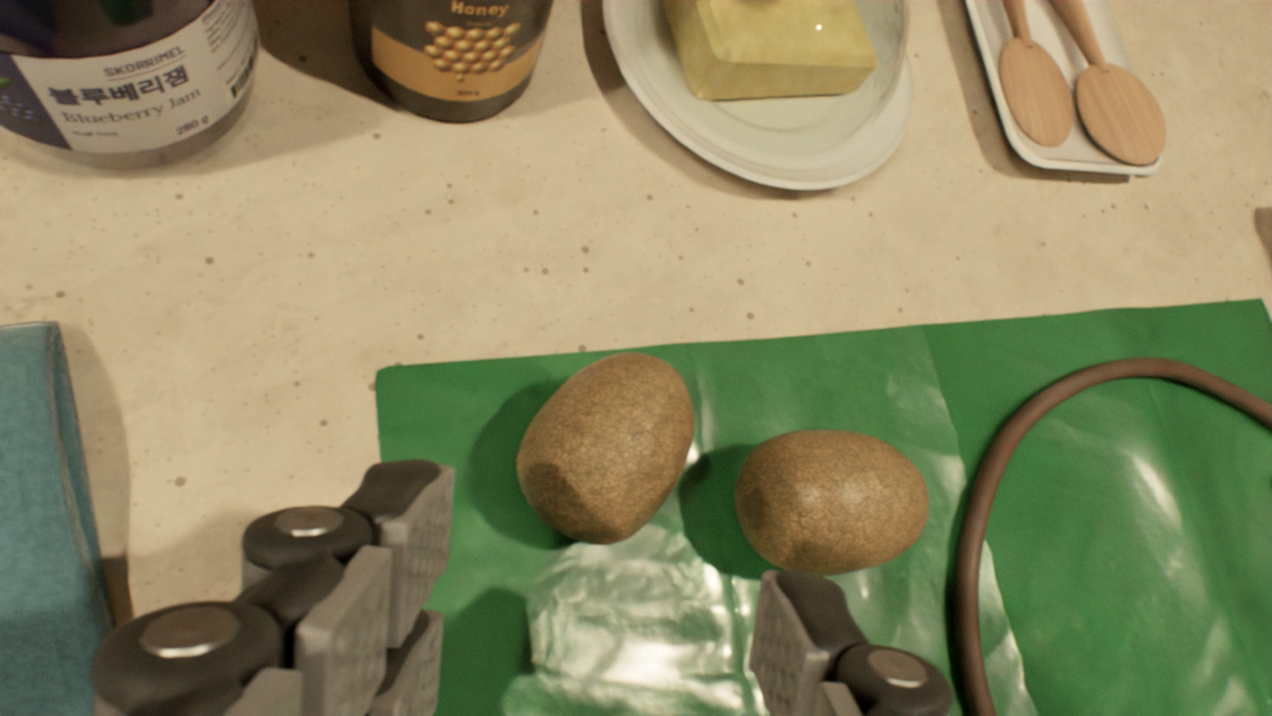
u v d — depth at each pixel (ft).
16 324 0.602
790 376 0.823
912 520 0.643
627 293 0.798
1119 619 0.854
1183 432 0.963
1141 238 1.077
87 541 0.581
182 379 0.642
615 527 0.591
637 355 0.630
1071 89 1.110
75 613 0.545
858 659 0.341
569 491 0.576
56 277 0.638
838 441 0.656
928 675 0.334
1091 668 0.822
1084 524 0.881
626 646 0.681
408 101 0.765
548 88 0.850
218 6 0.581
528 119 0.829
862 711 0.322
